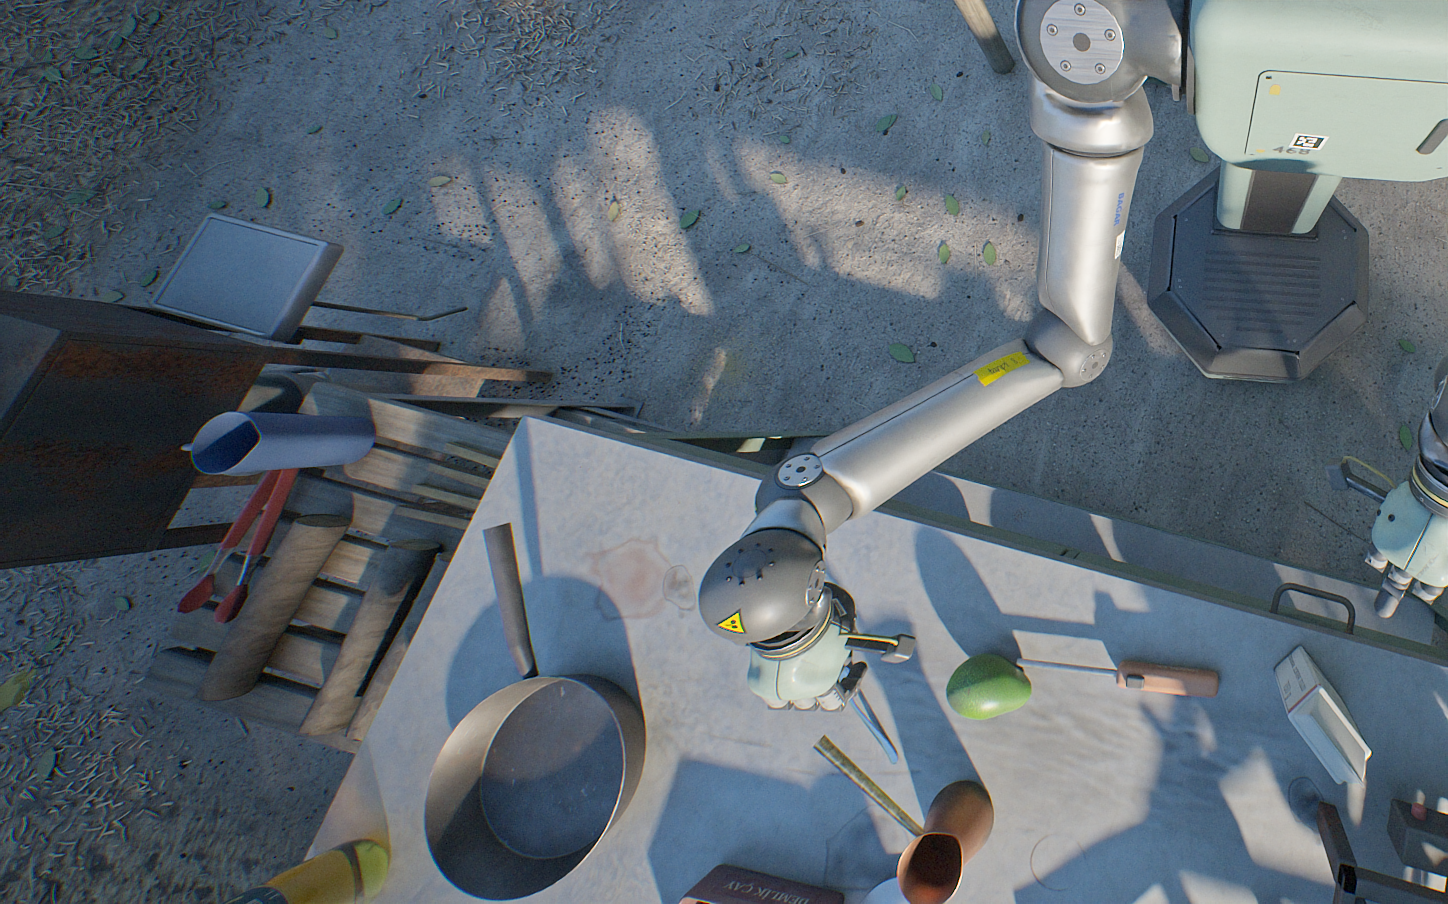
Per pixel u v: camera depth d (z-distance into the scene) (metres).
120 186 1.673
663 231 1.655
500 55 1.772
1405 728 0.730
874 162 1.704
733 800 0.709
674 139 1.716
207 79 1.749
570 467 0.791
